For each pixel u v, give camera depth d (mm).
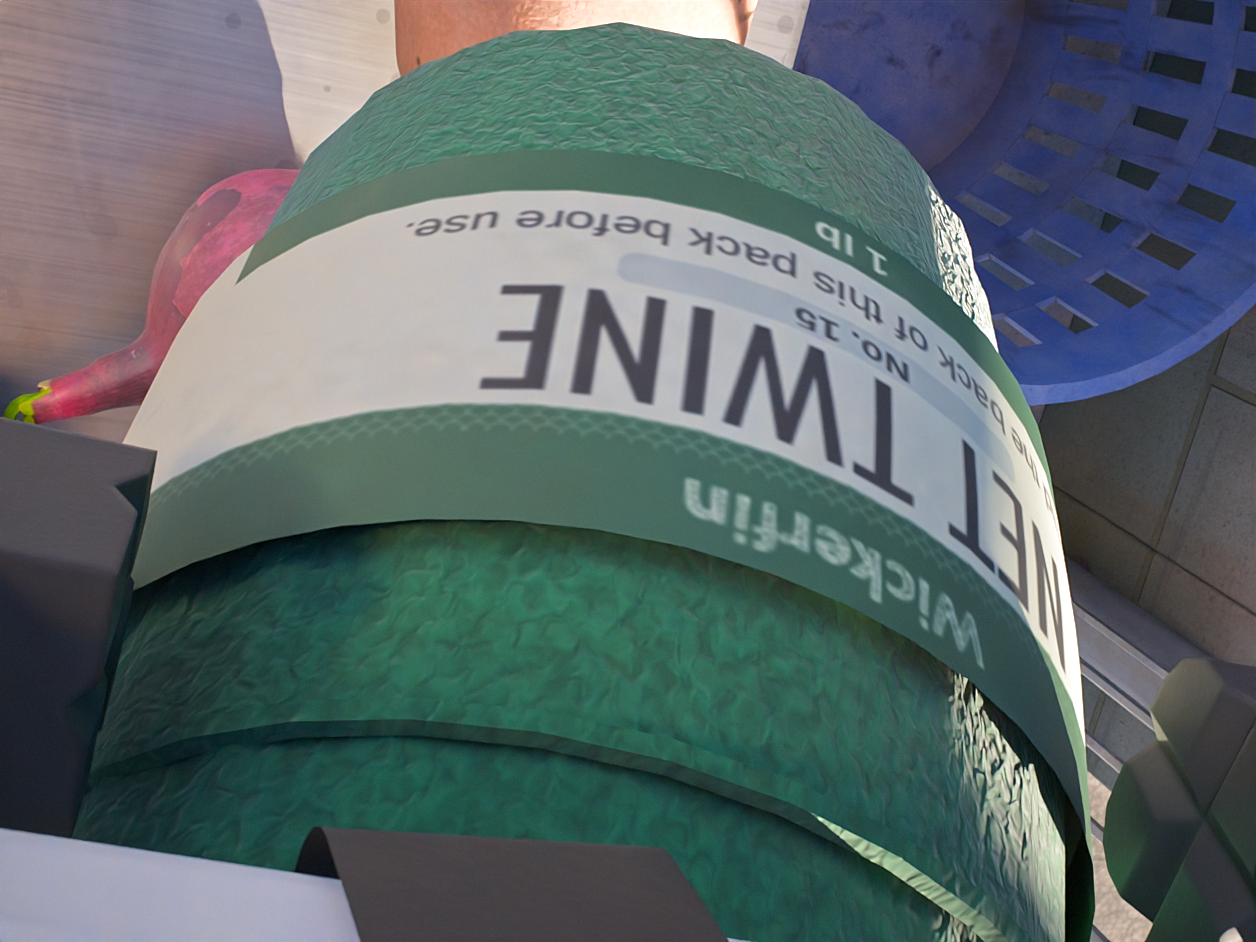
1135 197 1360
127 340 474
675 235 130
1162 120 1547
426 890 60
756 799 99
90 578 91
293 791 100
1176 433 1483
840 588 111
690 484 112
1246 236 1267
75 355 471
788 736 105
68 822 97
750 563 109
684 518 110
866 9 1455
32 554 90
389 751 100
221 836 99
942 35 1484
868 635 114
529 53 157
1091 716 1540
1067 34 1462
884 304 134
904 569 116
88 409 435
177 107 459
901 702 112
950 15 1480
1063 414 1626
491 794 98
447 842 64
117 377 433
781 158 148
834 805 100
